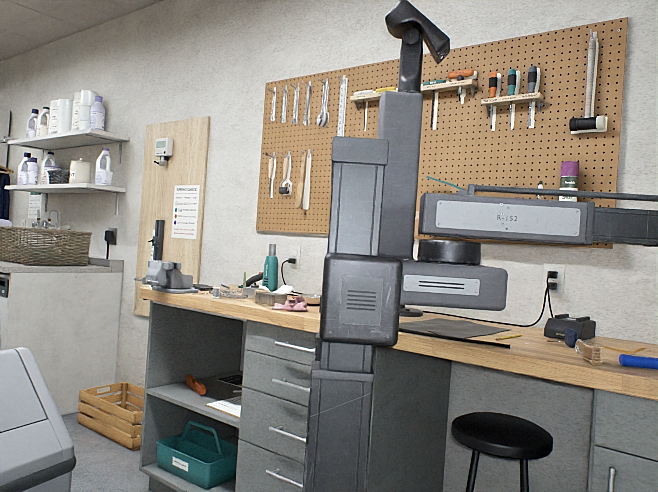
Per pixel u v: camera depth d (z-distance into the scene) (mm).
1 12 3705
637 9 1736
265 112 2719
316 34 2563
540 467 1860
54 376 3158
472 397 2019
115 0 3387
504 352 1337
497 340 1519
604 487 1210
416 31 1360
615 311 1739
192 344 2497
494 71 1997
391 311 992
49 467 1134
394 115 1358
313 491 1014
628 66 1745
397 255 1356
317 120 2484
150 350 2316
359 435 1014
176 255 3116
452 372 2071
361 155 1015
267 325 1865
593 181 1775
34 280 3038
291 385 1730
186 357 2473
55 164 3943
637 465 1172
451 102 2097
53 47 4205
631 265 1716
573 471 1795
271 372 1845
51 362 3140
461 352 1403
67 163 3991
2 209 4441
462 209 1178
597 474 1219
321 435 1013
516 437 1538
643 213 1156
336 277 993
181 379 2457
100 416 2937
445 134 2107
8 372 1183
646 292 1688
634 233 1158
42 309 3082
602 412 1218
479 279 1097
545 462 1850
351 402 1012
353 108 2384
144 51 3438
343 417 1012
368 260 993
